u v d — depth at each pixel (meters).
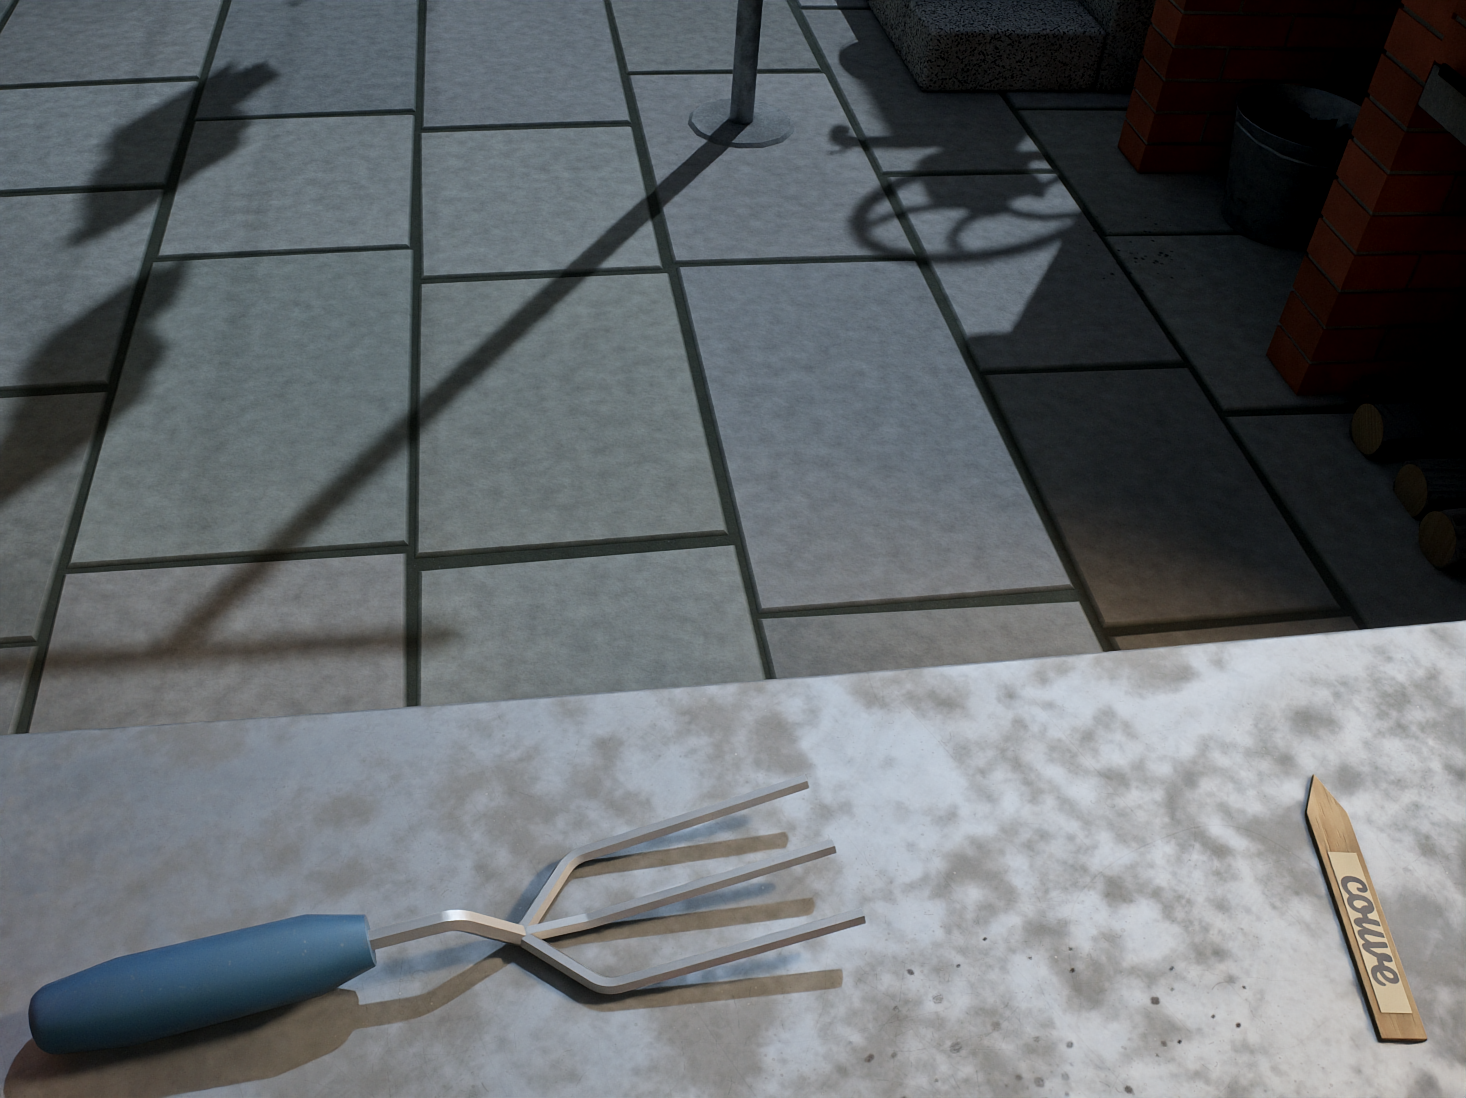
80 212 2.356
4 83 2.716
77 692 1.576
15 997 0.463
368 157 2.536
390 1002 0.471
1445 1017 0.483
